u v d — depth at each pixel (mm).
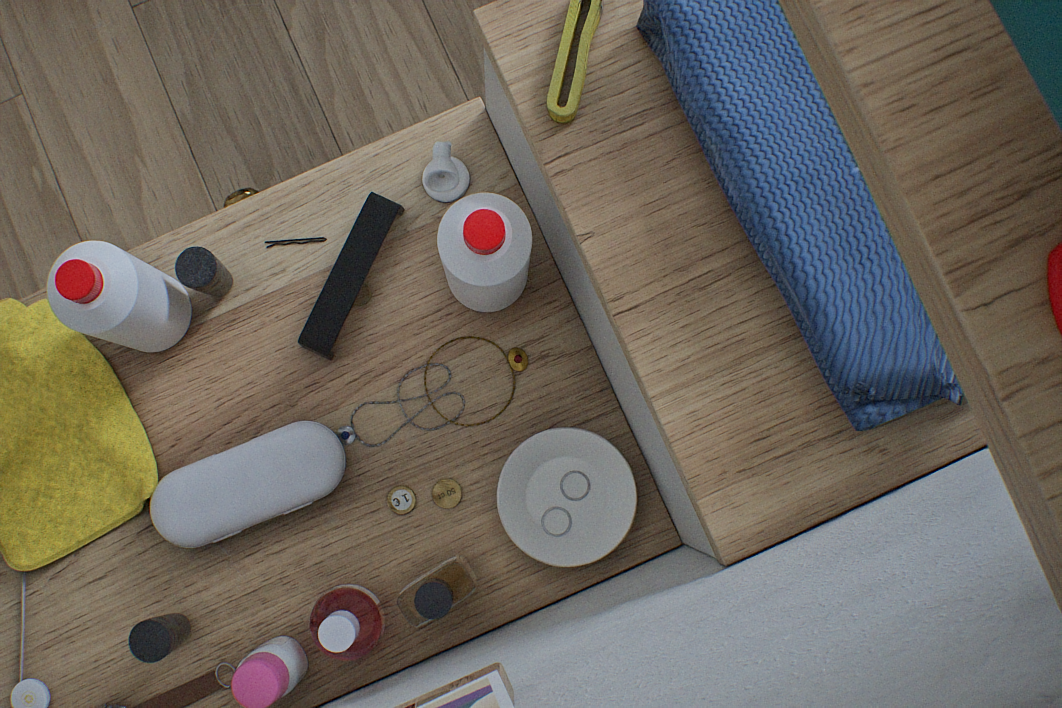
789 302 821
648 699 569
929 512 708
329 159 1835
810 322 788
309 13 1853
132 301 888
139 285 894
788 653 539
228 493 1000
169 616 983
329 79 1845
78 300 856
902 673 438
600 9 844
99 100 1841
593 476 1034
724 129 801
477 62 1847
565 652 787
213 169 1833
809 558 736
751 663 551
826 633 543
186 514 998
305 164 1834
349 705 966
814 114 810
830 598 607
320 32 1851
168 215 1828
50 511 1034
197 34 1850
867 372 791
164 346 1031
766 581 725
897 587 567
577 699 635
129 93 1842
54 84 1843
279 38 1850
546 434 1021
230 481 1001
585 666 713
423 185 1058
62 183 1831
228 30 1850
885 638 493
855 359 789
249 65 1846
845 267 797
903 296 802
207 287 974
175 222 1827
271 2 1854
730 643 608
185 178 1832
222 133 1838
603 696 616
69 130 1838
